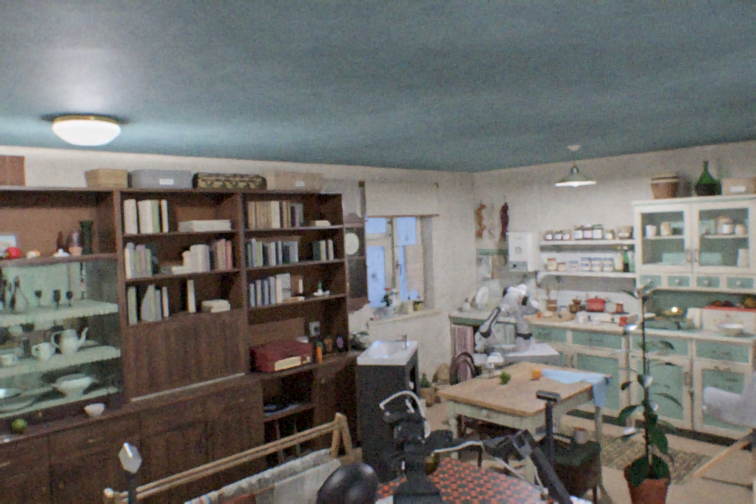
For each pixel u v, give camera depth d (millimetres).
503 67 2170
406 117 3089
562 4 1558
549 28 1749
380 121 3174
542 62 2124
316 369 4511
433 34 1759
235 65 1997
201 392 3851
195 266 4100
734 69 2349
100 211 3792
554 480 1622
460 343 6302
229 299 4374
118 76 2072
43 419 3339
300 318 4978
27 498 3140
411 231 6424
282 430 4572
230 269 4179
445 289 6365
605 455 4493
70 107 2524
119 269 3637
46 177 3654
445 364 6138
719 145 4904
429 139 3921
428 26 1687
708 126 3868
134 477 1255
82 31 1608
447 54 1973
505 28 1732
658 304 5322
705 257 5024
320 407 4533
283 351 4354
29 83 2114
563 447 3610
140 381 3723
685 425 4750
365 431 4189
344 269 4938
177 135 3346
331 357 4734
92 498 3369
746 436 3894
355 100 2625
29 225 3564
